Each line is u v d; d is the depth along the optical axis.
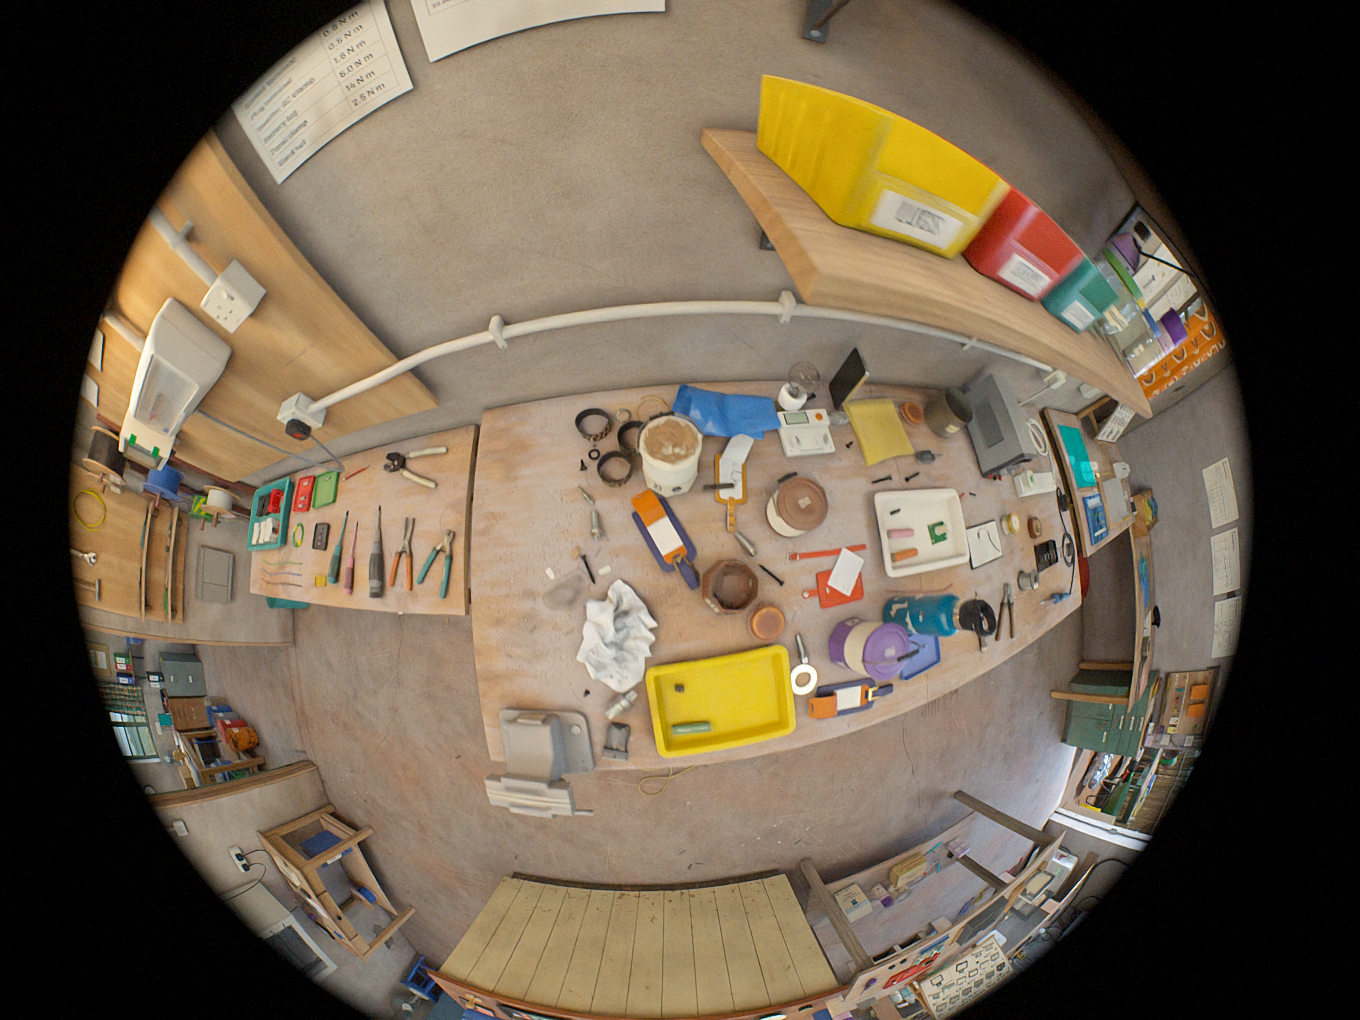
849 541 0.576
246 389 0.281
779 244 0.134
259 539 0.622
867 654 0.401
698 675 0.519
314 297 0.224
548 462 0.626
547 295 0.409
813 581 0.559
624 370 0.614
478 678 0.519
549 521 0.596
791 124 0.103
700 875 0.979
